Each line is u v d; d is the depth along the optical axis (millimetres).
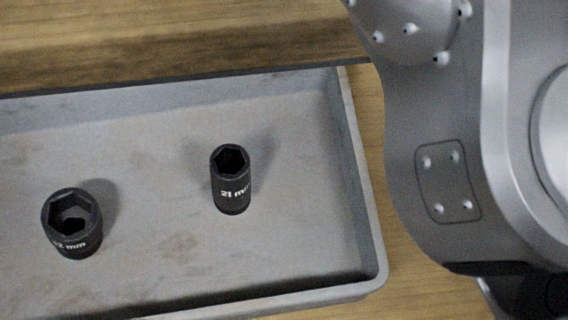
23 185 1143
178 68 485
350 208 1133
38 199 1138
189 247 1120
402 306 1104
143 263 1114
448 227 312
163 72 486
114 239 1123
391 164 322
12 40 459
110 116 1164
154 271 1111
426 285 1111
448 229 313
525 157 296
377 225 1069
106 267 1113
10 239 1123
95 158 1154
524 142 296
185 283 1107
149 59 476
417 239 324
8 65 469
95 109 1151
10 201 1137
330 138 1163
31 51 462
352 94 1185
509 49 295
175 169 1150
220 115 1172
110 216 1132
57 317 1095
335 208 1135
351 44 484
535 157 296
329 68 1148
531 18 297
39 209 1134
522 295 350
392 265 1119
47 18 462
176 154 1156
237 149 1074
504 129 294
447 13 297
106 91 1130
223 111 1173
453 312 1102
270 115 1172
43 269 1112
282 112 1173
